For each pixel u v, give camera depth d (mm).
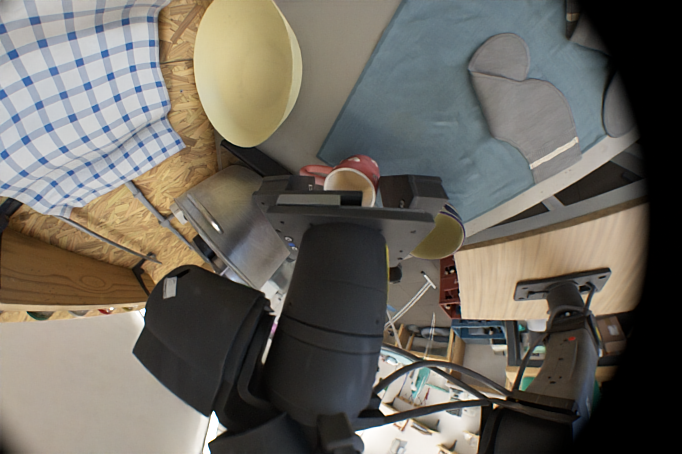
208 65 164
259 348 51
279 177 111
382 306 52
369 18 60
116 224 265
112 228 257
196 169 430
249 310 60
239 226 213
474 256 147
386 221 61
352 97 137
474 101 52
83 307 121
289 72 148
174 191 406
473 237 156
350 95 136
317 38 103
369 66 99
